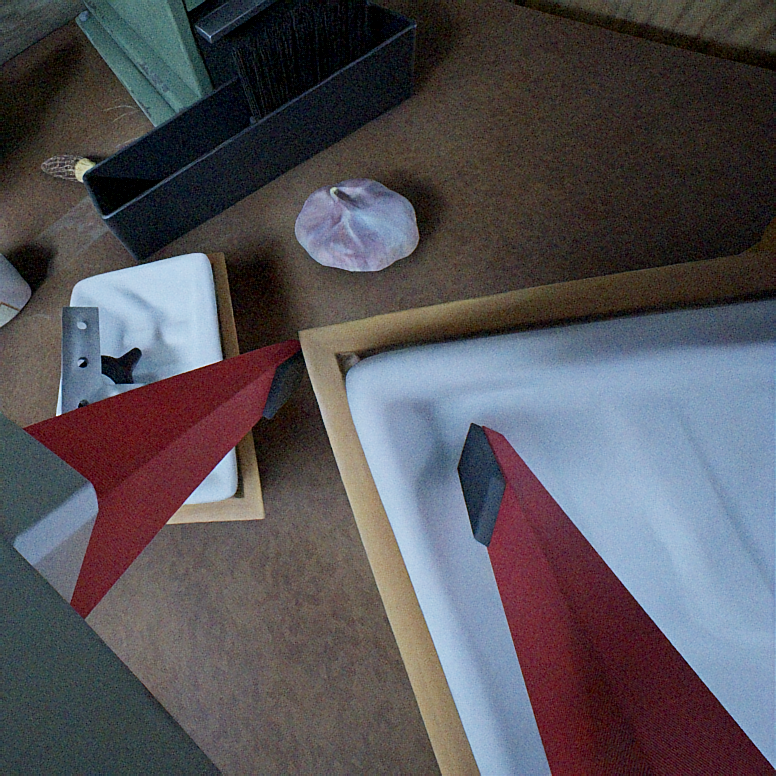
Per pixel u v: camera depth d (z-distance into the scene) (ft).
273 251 0.966
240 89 1.077
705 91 0.856
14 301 1.104
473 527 0.297
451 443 0.387
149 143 1.075
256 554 0.696
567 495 0.370
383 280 0.849
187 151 1.135
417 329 0.359
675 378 0.367
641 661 0.176
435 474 0.356
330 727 0.592
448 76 1.067
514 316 0.348
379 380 0.320
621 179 0.816
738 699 0.342
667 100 0.868
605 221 0.786
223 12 1.012
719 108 0.833
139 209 0.965
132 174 1.115
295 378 0.402
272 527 0.705
